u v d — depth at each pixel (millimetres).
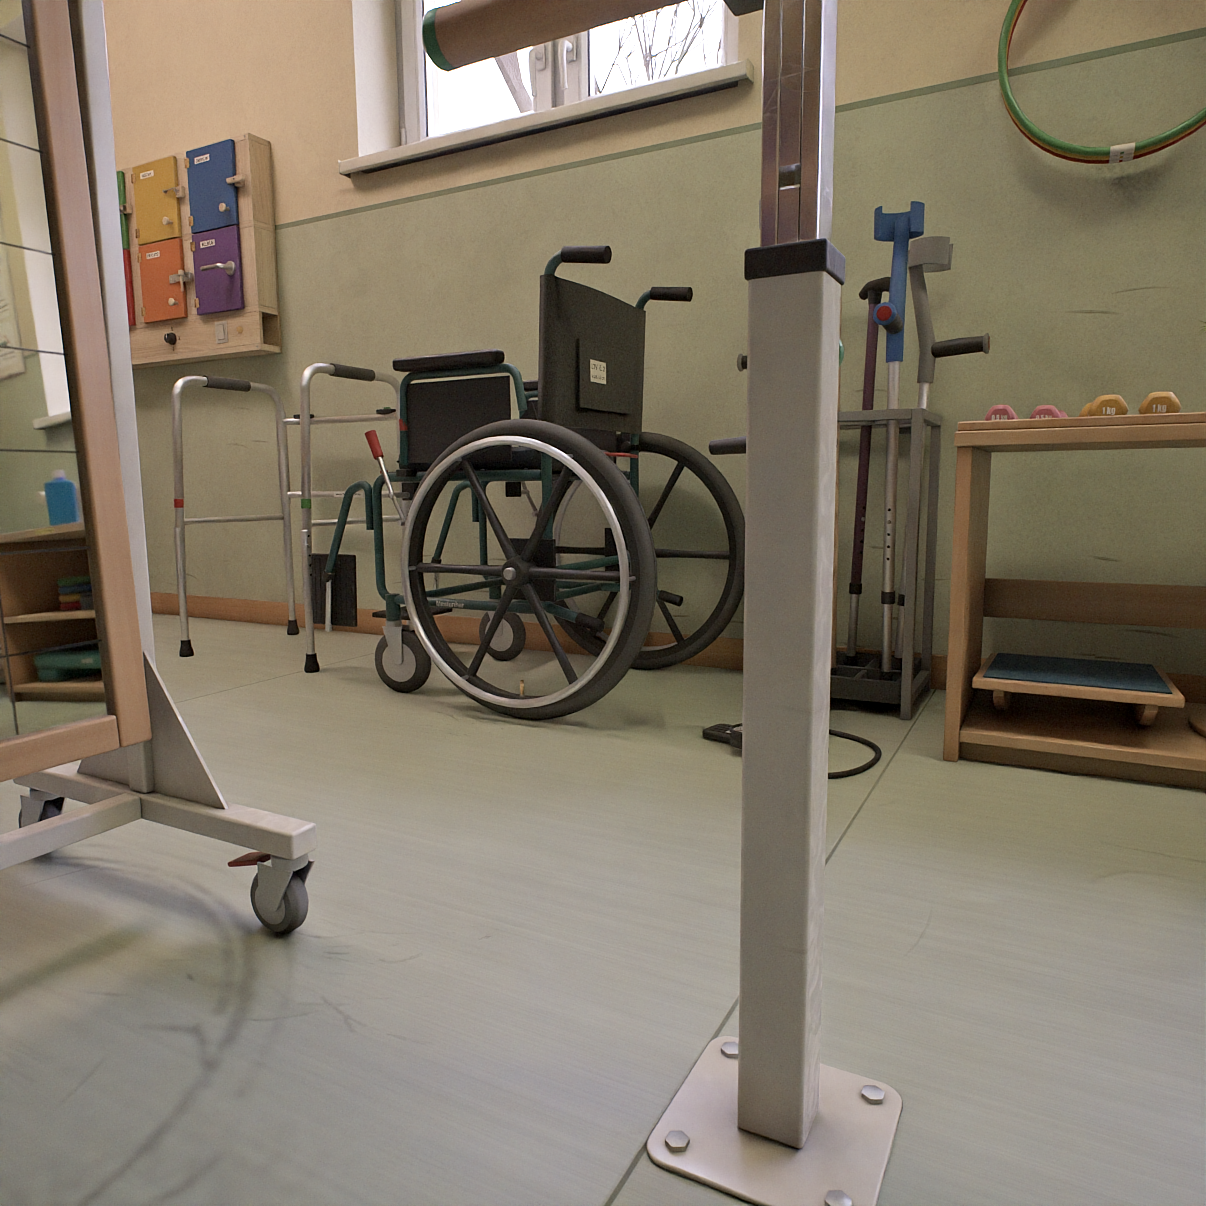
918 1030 766
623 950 902
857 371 2013
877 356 1988
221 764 1520
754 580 585
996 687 1448
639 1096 687
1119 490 1794
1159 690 1359
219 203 2781
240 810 963
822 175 547
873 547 2044
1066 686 1401
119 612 938
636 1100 683
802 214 547
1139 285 1735
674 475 2137
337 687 2091
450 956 894
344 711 1868
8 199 849
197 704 1941
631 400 2054
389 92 2723
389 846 1168
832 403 577
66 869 1107
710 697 1957
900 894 1018
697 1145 629
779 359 559
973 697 1701
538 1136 646
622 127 2213
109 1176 613
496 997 822
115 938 937
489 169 2413
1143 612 1659
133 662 952
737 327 2135
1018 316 1843
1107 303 1765
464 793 1365
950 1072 711
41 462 877
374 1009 805
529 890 1037
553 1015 793
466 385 1802
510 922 962
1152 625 1654
